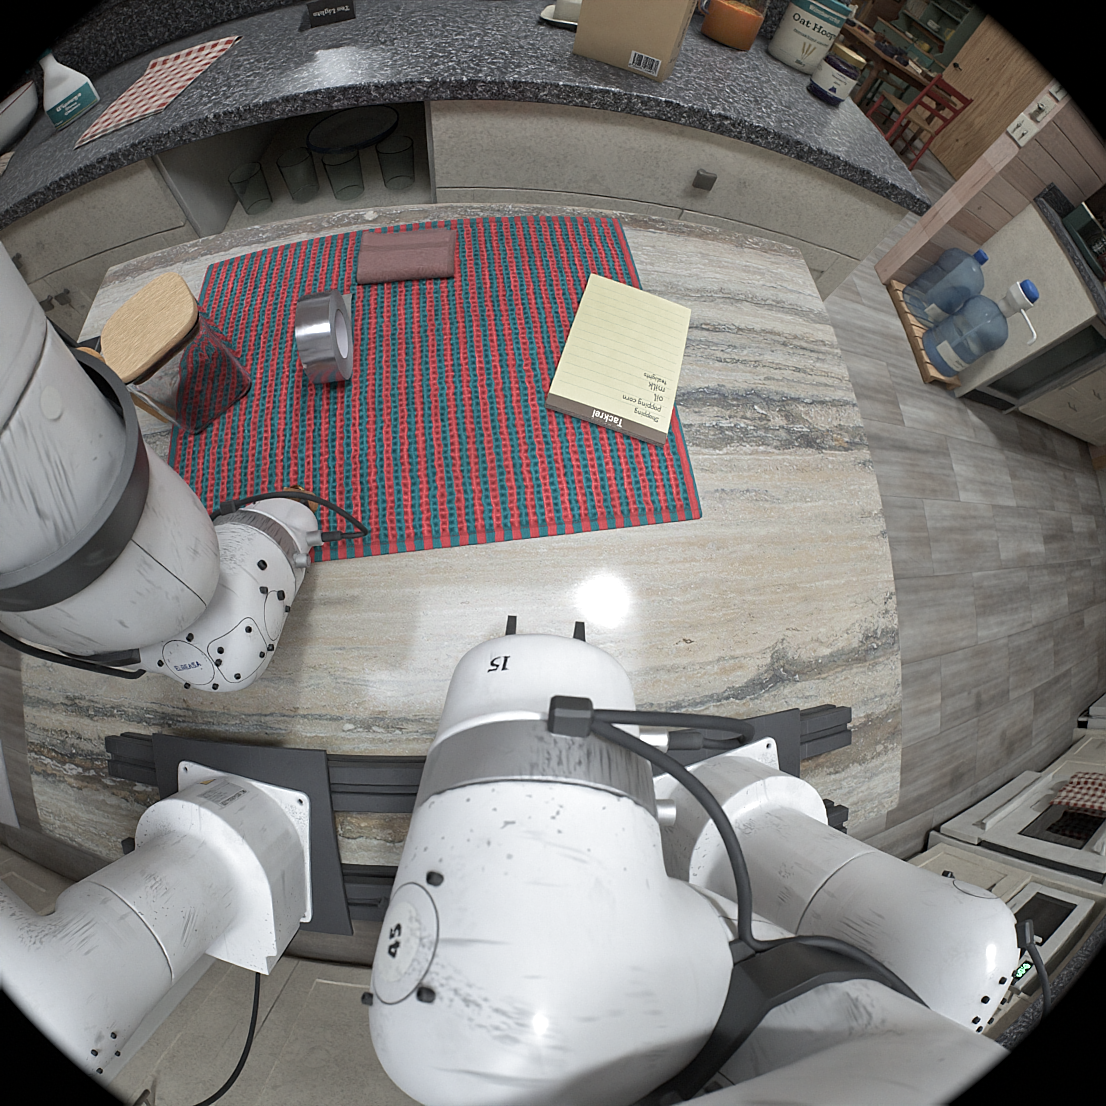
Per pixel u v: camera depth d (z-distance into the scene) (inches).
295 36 14.98
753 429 18.23
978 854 33.67
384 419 16.45
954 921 3.73
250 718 13.89
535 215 19.49
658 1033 2.29
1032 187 29.76
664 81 15.75
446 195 22.39
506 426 16.88
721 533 17.10
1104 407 48.11
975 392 58.06
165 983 4.48
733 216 23.45
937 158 93.87
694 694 15.78
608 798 4.12
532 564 16.09
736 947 3.40
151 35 14.04
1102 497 67.85
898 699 16.63
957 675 49.89
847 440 18.86
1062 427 61.16
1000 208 36.95
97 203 15.16
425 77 13.97
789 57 18.97
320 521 15.46
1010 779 47.76
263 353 16.49
